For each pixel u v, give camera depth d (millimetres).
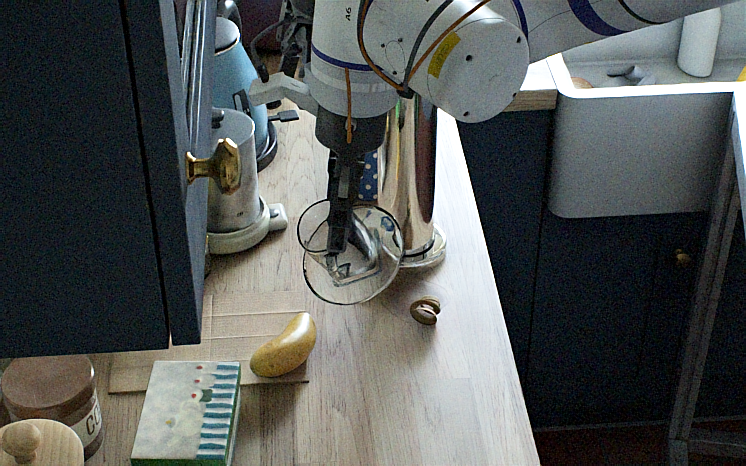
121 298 737
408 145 1524
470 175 2140
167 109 662
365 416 1424
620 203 2141
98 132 666
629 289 2339
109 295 735
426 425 1412
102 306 740
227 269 1639
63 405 1304
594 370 2464
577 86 2341
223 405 1341
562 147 2070
